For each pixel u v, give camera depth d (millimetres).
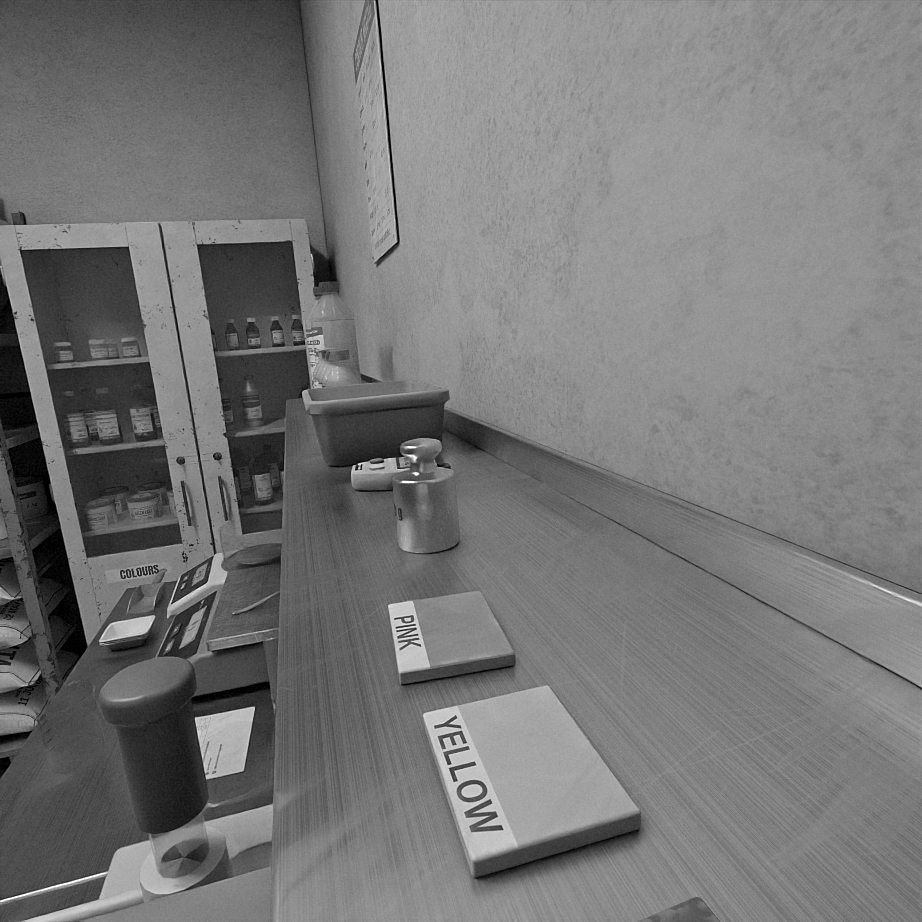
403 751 188
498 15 528
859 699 197
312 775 181
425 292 928
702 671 219
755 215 277
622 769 174
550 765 169
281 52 2397
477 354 712
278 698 223
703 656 228
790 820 153
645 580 298
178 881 299
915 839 145
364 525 419
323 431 604
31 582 1946
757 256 278
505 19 515
